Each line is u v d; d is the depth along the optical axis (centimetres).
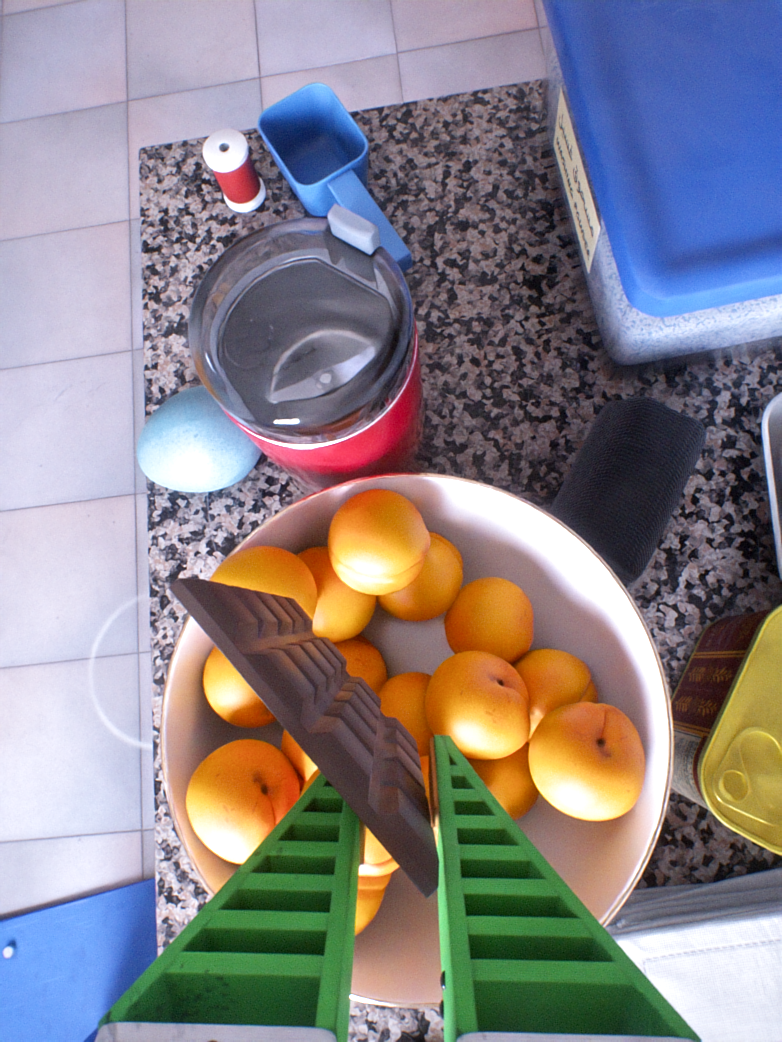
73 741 127.8
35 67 163.0
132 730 127.1
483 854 12.6
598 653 32.1
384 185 44.7
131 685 128.9
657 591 37.4
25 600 134.7
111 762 126.2
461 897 11.6
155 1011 10.2
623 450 33.8
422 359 41.8
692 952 31.2
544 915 11.8
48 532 137.3
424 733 30.7
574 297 41.6
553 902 11.7
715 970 31.0
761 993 30.7
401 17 154.8
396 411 27.3
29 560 136.4
